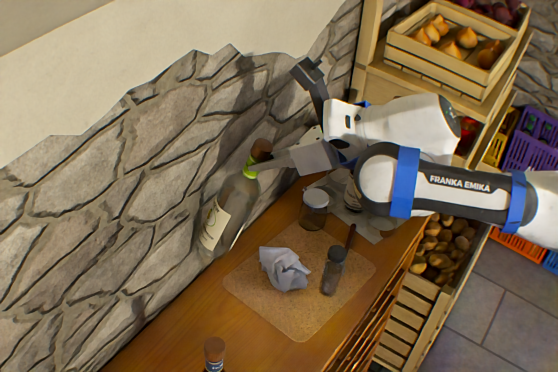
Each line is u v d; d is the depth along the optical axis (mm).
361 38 1449
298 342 1190
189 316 1235
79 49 713
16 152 708
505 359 2281
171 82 911
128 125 874
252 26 1023
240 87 1095
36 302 882
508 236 2712
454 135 773
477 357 2297
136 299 1142
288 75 1237
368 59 1476
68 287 936
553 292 2538
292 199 1495
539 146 2324
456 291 1779
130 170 932
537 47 2333
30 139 718
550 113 2481
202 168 1120
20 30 567
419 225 1435
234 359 1161
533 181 645
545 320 2419
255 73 1116
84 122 788
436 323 1861
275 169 1413
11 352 882
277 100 1249
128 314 1143
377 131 831
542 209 638
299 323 1221
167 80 900
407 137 801
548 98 2444
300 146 911
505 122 2671
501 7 1553
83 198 866
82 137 801
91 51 733
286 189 1534
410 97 804
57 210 828
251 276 1311
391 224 1436
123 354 1164
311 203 1355
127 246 1028
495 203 658
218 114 1075
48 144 752
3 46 581
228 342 1189
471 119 1695
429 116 772
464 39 1543
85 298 992
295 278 1277
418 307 1896
